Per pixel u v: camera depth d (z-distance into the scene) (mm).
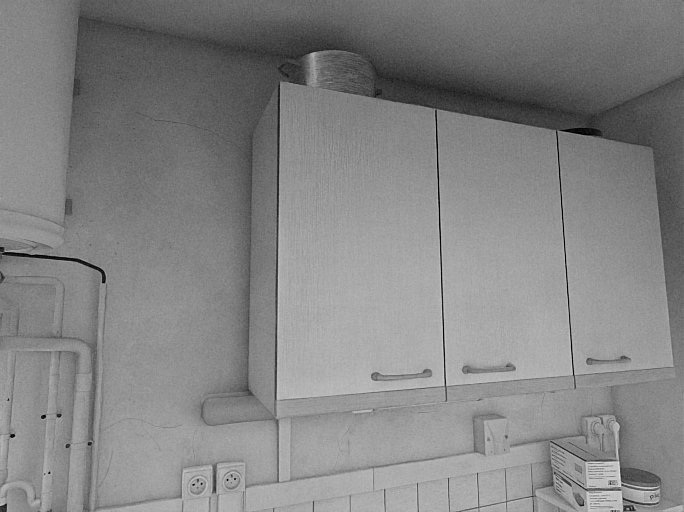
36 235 773
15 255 960
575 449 1392
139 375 1115
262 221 1101
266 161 1082
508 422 1427
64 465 1037
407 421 1365
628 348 1270
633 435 1597
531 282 1169
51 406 992
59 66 839
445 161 1115
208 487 1111
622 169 1349
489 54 1349
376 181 1037
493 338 1105
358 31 1232
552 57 1368
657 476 1384
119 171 1154
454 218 1105
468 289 1095
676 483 1457
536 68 1431
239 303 1225
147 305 1141
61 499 1027
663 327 1333
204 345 1179
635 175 1367
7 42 725
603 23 1203
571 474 1354
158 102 1209
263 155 1122
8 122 720
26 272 1054
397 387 995
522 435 1514
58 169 841
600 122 1769
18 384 1023
